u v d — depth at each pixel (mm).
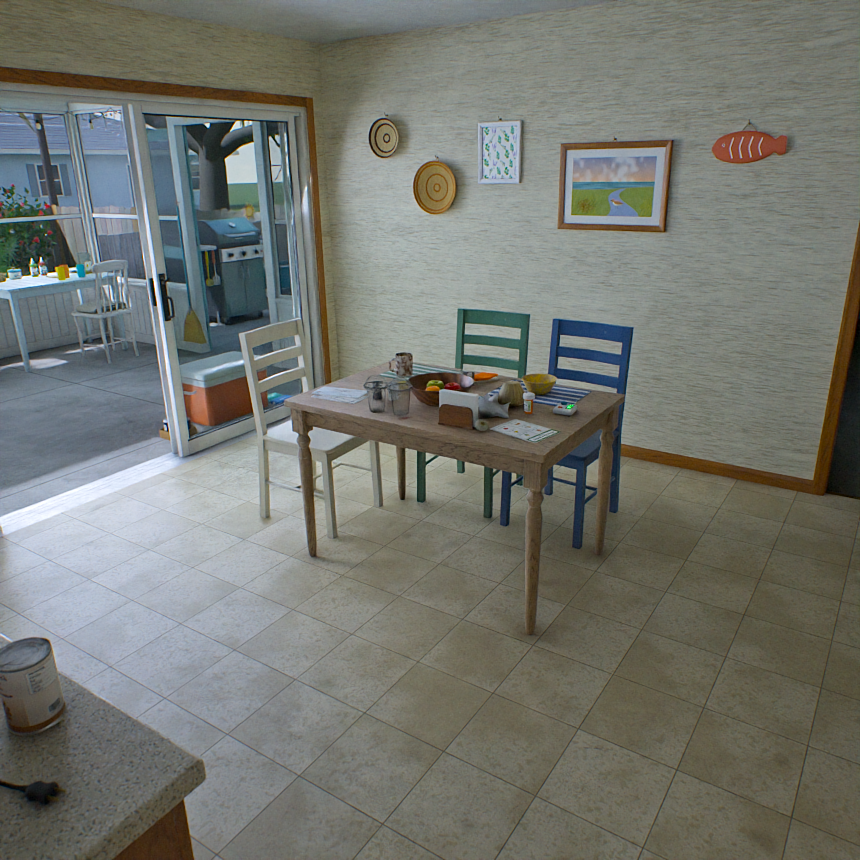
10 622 2840
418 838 1897
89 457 4481
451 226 4570
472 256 4550
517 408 2880
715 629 2729
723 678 2469
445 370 3430
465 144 4353
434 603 2920
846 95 3255
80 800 909
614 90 3794
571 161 4019
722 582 3035
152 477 4172
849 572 3094
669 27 3567
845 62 3223
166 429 4751
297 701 2393
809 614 2811
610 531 3473
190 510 3757
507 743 2205
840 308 3514
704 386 3987
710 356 3922
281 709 2359
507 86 4105
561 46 3878
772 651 2601
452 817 1956
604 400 2962
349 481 4076
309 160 4838
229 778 2094
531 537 2564
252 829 1930
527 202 4243
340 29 4278
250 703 2387
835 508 3667
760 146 3482
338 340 5382
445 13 3882
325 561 3247
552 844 1874
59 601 2975
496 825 1931
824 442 3721
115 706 1069
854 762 2115
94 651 2660
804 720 2277
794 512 3632
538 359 4506
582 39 3808
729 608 2857
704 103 3580
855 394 5459
